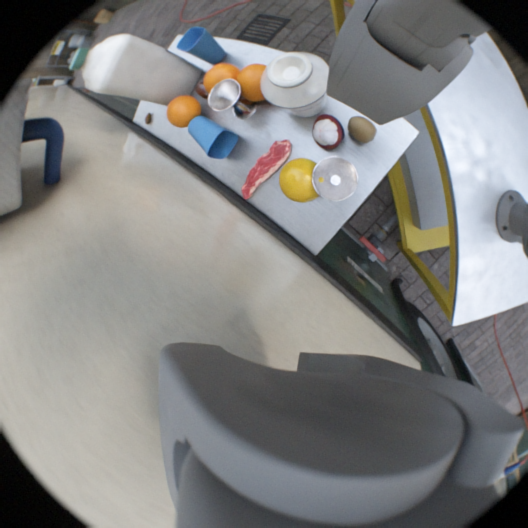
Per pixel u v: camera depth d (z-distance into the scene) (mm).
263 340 182
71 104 264
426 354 405
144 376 96
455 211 242
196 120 291
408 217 668
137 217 189
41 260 80
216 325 163
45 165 95
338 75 95
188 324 147
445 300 359
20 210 71
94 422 53
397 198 669
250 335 177
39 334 56
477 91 119
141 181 240
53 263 89
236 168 358
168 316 140
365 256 758
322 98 207
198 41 172
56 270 89
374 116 123
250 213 361
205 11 484
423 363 374
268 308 219
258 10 463
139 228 181
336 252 534
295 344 201
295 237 377
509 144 131
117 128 324
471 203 220
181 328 141
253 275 246
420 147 473
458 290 283
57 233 103
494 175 177
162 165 316
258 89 232
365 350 269
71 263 103
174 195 267
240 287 217
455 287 291
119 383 82
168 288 158
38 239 84
